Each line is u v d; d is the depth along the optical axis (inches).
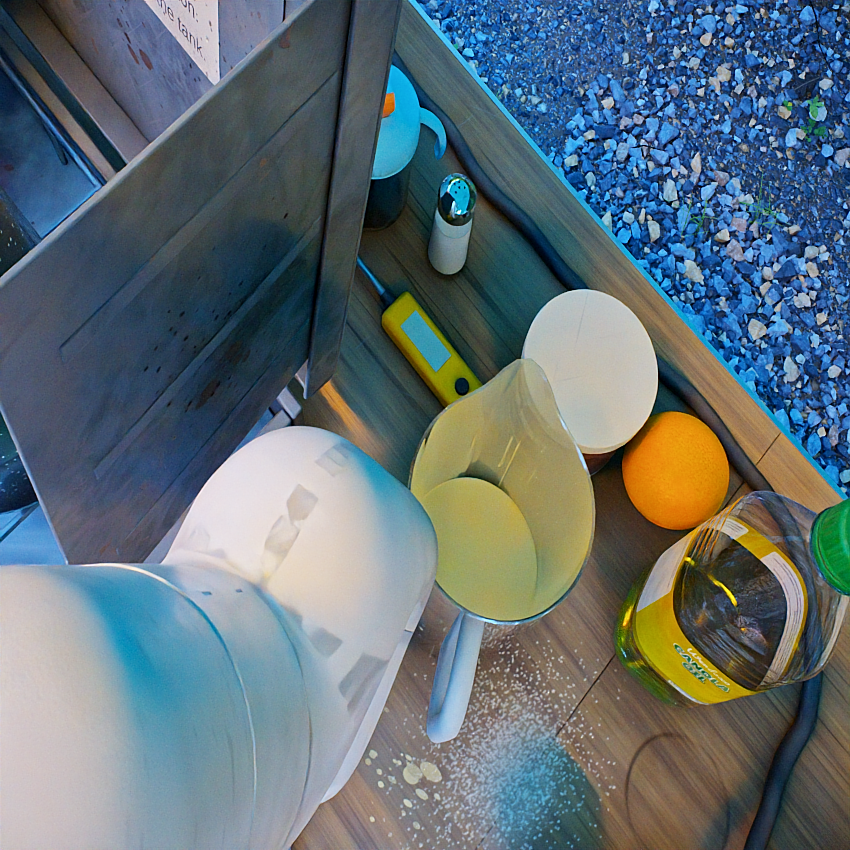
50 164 27.16
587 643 25.69
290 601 9.59
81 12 24.91
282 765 8.08
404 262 28.89
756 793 24.93
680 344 28.98
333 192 17.23
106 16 23.81
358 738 13.59
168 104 23.66
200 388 16.87
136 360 13.85
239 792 6.83
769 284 64.53
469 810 24.00
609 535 26.75
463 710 18.28
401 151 25.58
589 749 24.80
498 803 24.13
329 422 26.93
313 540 9.71
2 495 20.84
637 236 64.71
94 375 12.92
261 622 8.73
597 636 25.78
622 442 23.99
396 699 24.66
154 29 22.09
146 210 11.79
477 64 68.08
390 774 24.07
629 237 64.47
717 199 66.40
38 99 26.40
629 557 26.60
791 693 25.88
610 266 29.62
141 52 23.22
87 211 10.66
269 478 10.00
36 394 11.82
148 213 11.87
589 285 29.32
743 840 24.53
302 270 18.49
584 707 25.13
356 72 15.09
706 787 24.84
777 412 61.46
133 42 23.37
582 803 24.36
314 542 9.70
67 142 25.12
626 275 29.57
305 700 9.14
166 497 18.38
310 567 9.65
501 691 25.02
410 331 27.31
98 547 16.63
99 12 24.02
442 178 30.01
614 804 24.44
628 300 29.29
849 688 26.10
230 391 18.48
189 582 7.98
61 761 5.14
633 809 24.46
